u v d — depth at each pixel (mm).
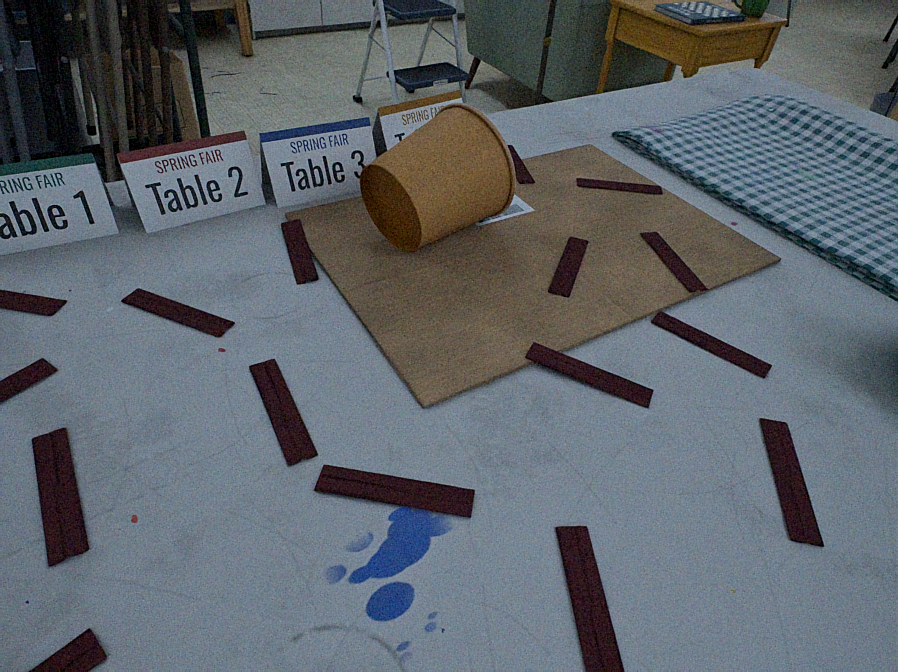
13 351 439
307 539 343
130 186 547
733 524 368
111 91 1852
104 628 300
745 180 703
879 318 536
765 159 757
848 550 359
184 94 1979
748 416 436
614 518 366
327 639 303
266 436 396
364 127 634
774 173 728
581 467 393
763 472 399
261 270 532
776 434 422
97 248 541
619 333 498
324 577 327
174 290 503
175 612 308
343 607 315
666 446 410
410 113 678
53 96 1347
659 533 360
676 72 3378
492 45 2654
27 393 410
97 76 1367
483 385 443
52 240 539
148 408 407
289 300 503
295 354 455
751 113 851
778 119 837
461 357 458
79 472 366
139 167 548
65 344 448
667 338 497
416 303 504
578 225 617
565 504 371
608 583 334
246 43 3074
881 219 656
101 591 314
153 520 346
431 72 2443
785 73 3493
